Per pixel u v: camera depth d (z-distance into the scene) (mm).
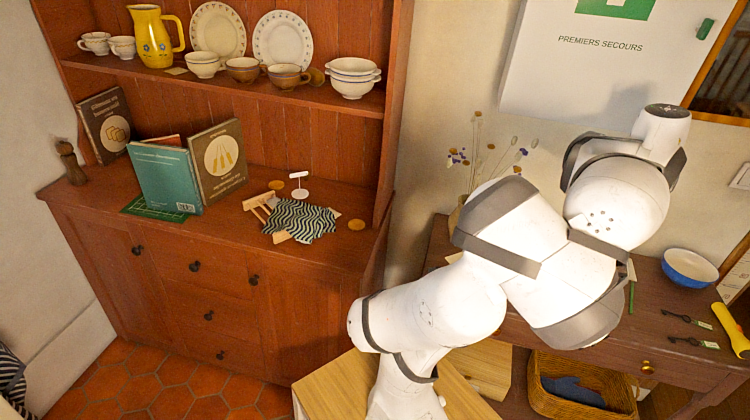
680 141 694
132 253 1336
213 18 1249
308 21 1181
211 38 1273
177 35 1321
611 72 933
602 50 913
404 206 1513
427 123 1296
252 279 1248
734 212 1201
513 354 1699
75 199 1314
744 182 1132
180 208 1274
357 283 1170
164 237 1290
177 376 1740
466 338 485
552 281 429
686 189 1199
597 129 1168
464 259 497
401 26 975
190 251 1296
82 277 1640
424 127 1307
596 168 494
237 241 1199
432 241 1341
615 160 510
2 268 1325
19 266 1378
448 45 1143
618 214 432
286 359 1535
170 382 1717
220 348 1619
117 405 1628
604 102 974
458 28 1111
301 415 1044
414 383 792
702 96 1032
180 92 1450
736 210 1196
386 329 662
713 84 1011
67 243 1541
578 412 1410
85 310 1674
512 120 1218
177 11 1272
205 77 1223
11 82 1237
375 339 681
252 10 1207
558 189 1308
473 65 1157
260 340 1504
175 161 1164
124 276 1497
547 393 1410
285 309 1344
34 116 1325
